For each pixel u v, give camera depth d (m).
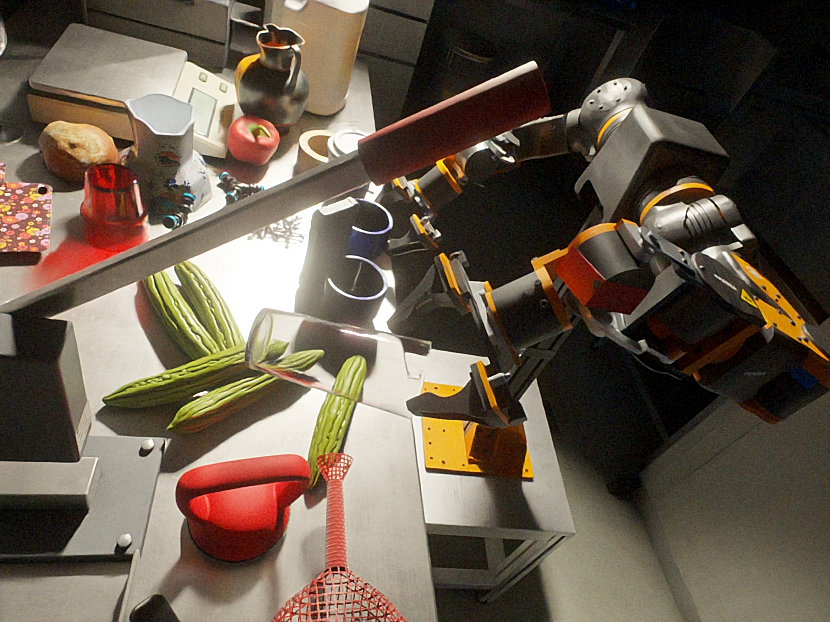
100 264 0.369
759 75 2.790
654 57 2.765
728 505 1.527
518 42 3.262
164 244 0.356
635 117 0.752
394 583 0.569
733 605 1.480
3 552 0.477
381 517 0.612
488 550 1.460
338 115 1.189
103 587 0.489
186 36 1.103
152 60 0.966
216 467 0.493
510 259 2.599
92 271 0.368
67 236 0.744
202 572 0.523
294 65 0.946
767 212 1.626
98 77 0.882
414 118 0.318
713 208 0.648
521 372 1.068
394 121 2.856
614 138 0.793
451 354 1.407
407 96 3.033
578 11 2.541
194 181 0.829
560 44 3.230
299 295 0.799
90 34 0.961
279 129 1.031
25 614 0.461
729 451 1.544
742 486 1.494
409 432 0.698
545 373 2.150
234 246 0.827
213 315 0.692
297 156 1.002
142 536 0.516
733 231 0.631
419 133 0.315
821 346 0.481
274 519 0.545
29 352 0.364
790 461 1.378
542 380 2.119
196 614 0.499
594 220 0.860
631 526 1.792
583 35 3.145
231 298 0.757
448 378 1.349
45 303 0.380
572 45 3.247
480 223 2.730
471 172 0.841
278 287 0.797
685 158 0.716
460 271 0.507
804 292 1.507
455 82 2.807
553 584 1.579
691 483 1.654
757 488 1.452
